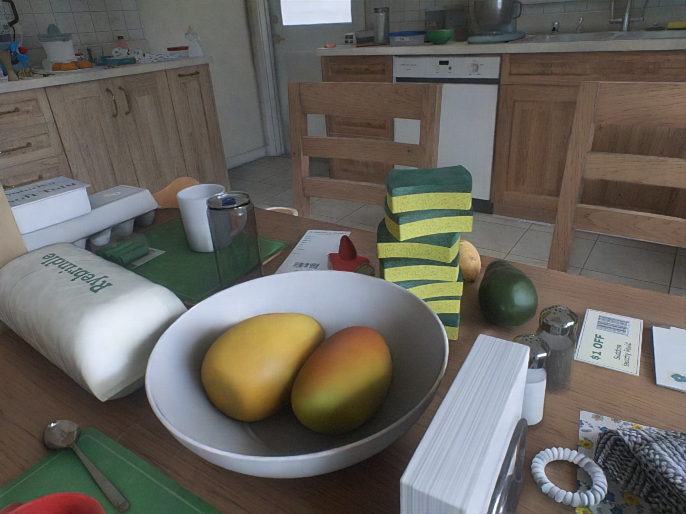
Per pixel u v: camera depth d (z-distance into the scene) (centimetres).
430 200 50.5
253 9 380.9
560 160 241.8
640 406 46.5
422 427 45.7
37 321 50.9
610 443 41.8
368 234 85.9
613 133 224.6
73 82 232.4
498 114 249.7
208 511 38.7
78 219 83.2
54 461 44.2
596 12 257.2
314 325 50.1
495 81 247.4
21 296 53.7
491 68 242.8
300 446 43.6
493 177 264.4
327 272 56.6
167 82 276.6
